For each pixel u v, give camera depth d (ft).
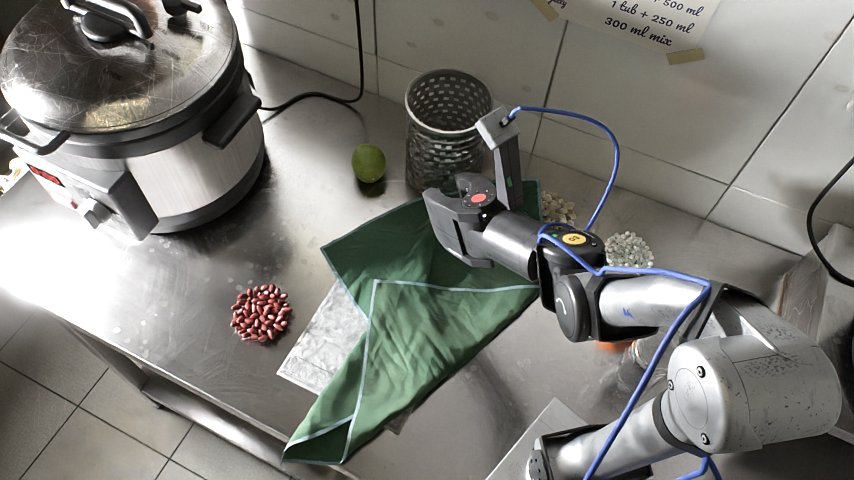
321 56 3.770
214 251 3.186
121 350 2.932
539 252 2.154
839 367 2.479
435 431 2.728
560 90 3.131
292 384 2.828
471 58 3.236
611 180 2.234
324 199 3.367
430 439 2.709
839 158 2.717
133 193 2.807
